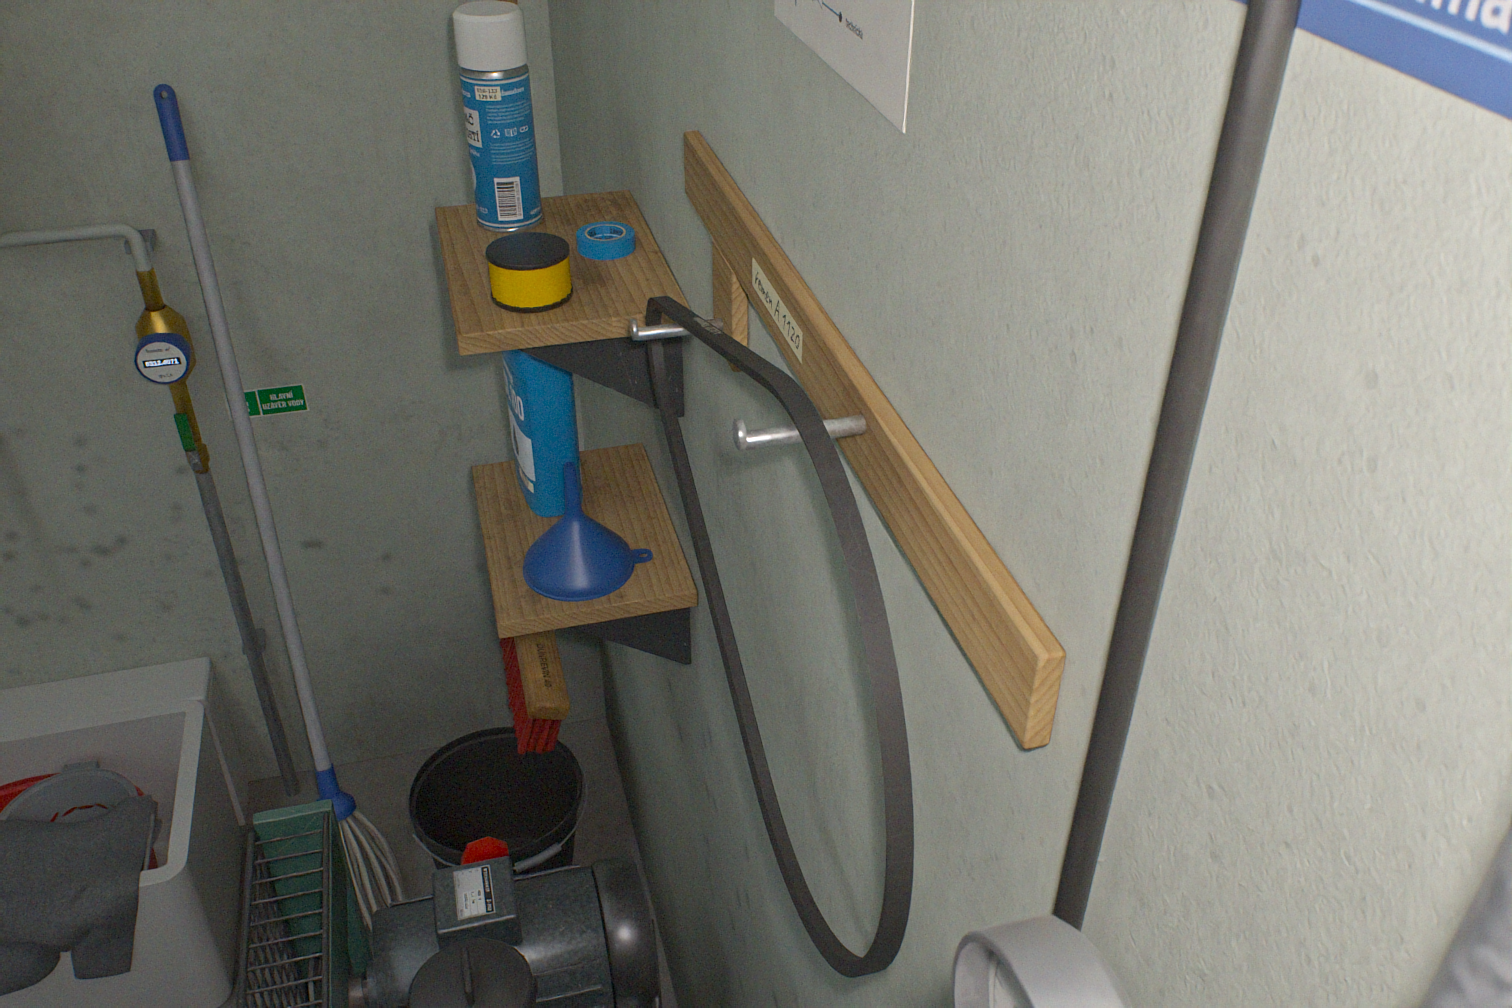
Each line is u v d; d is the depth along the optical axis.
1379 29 0.288
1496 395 0.272
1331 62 0.306
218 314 1.815
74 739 2.105
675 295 1.128
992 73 0.481
